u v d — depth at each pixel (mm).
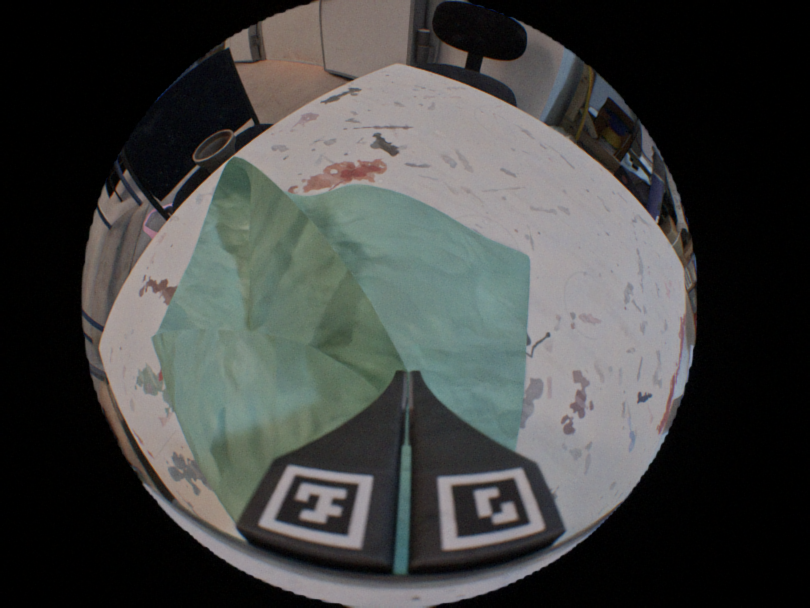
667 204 993
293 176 223
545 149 256
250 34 1336
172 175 528
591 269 200
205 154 488
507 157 242
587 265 201
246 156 236
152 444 134
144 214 1096
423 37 891
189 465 135
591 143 1192
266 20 1104
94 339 801
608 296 191
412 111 265
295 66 1717
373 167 227
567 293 191
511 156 243
